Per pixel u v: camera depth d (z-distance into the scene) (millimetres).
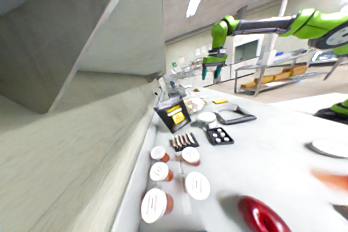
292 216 129
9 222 74
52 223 92
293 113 304
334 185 143
